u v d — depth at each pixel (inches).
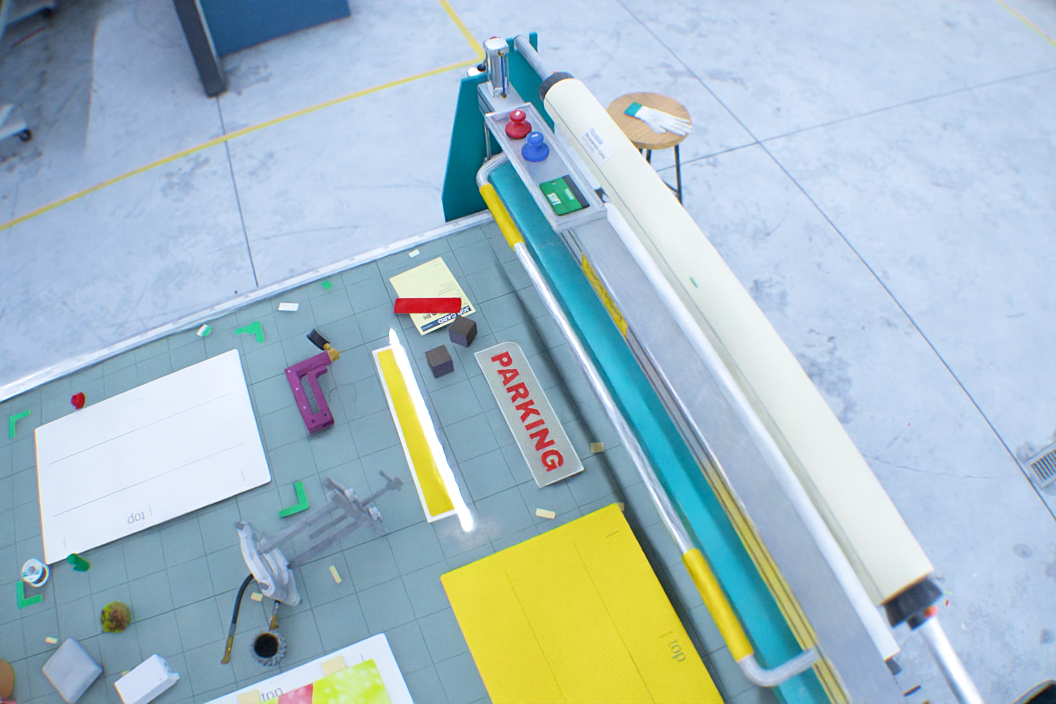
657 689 54.50
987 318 115.86
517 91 74.96
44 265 132.31
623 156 57.82
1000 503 97.36
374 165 141.27
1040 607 88.11
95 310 124.90
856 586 58.14
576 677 55.38
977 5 175.71
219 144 148.44
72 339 121.48
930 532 95.94
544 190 62.79
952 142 141.48
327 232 131.89
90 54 176.58
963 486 99.37
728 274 51.09
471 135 77.27
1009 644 85.85
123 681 54.11
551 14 169.68
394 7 175.19
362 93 154.82
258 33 167.89
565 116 62.25
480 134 77.63
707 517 54.67
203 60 151.62
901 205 131.04
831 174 135.90
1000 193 132.85
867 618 56.34
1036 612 87.79
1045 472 103.74
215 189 140.48
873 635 55.48
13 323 124.47
